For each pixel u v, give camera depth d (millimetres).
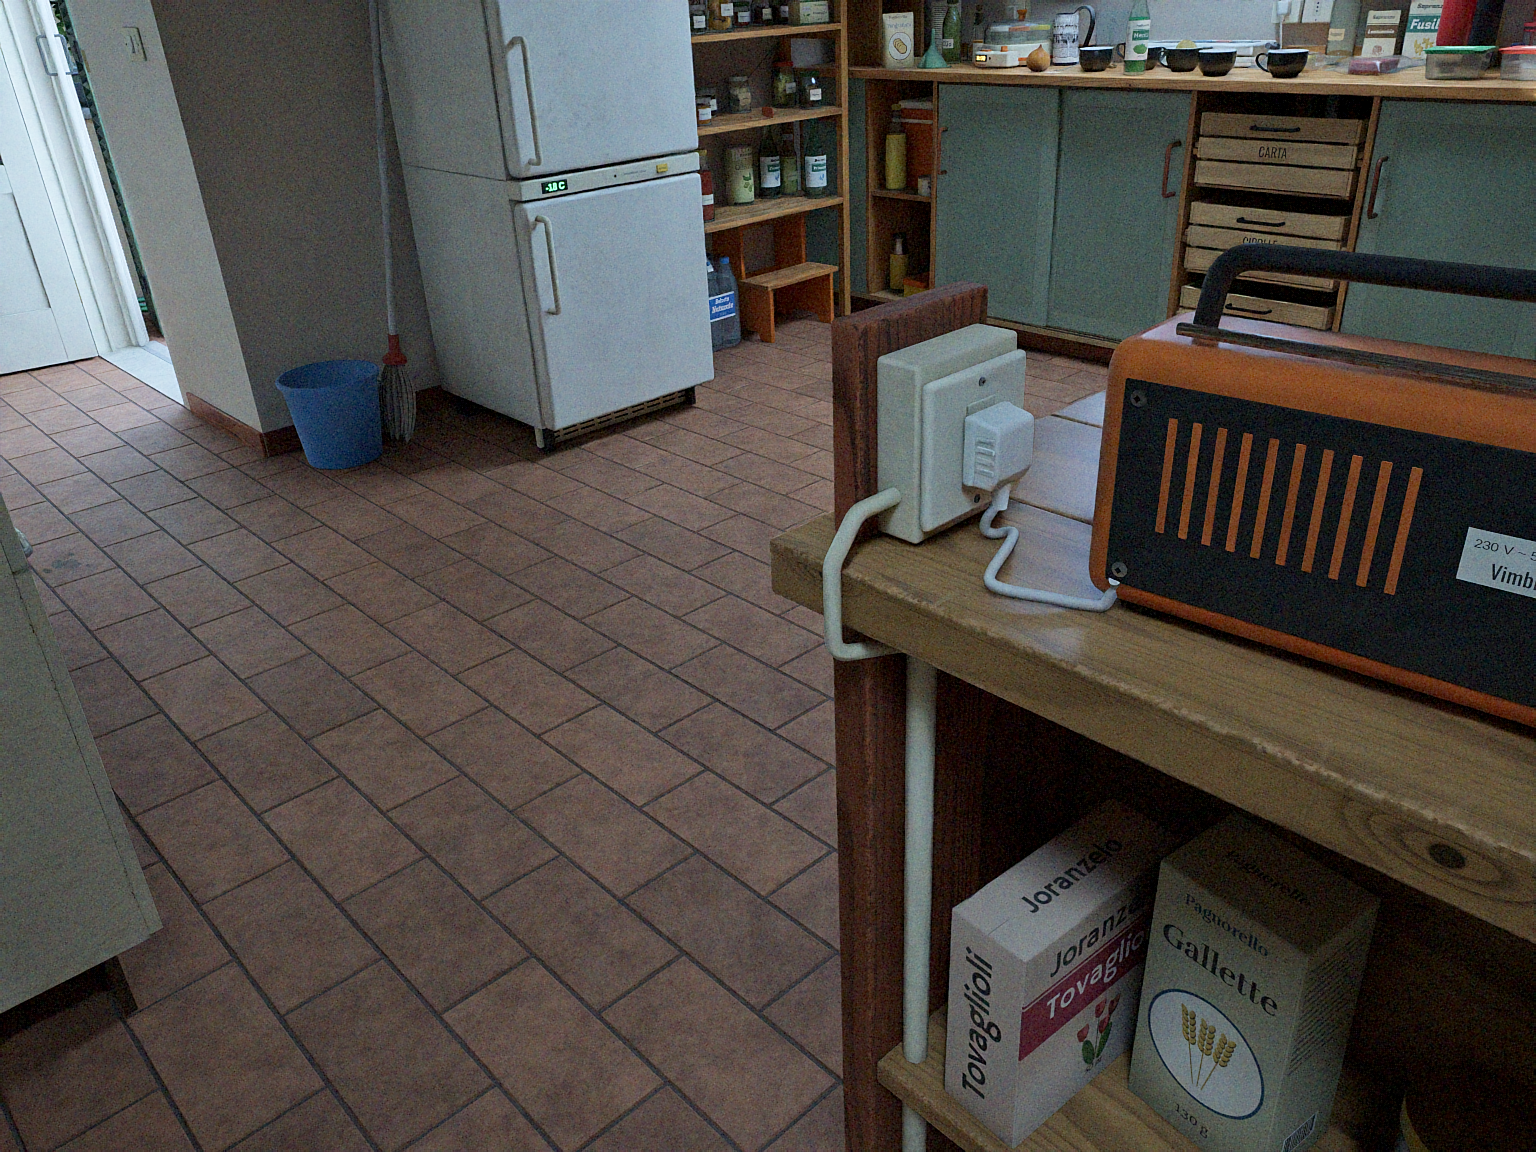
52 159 4228
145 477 3361
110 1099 1468
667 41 3162
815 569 654
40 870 1447
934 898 821
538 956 1648
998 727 808
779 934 1664
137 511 3141
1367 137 3049
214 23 3027
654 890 1755
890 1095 866
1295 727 491
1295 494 494
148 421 3803
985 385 635
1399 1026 778
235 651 2450
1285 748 479
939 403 612
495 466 3319
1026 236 3907
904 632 618
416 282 3613
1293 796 479
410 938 1690
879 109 4235
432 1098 1446
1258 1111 709
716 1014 1541
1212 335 505
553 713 2189
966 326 669
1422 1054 773
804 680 2252
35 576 2813
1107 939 754
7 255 4212
